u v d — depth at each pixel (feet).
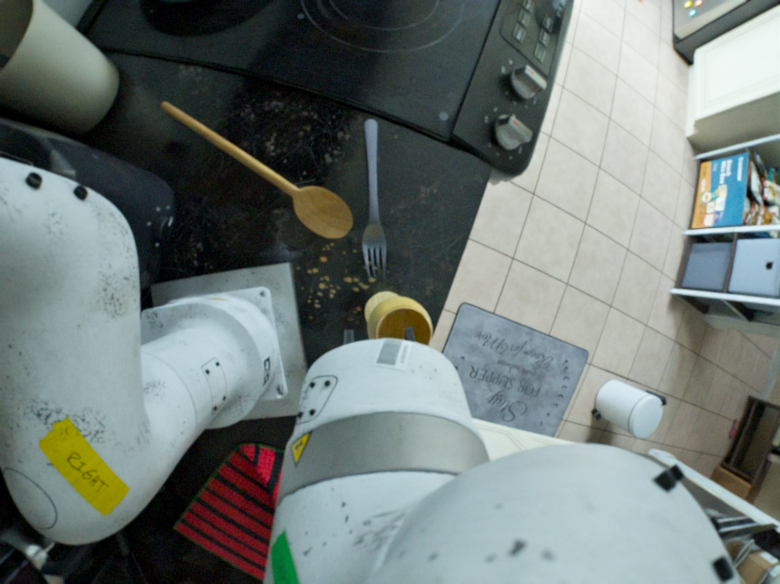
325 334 1.270
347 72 1.139
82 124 0.964
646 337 4.942
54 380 0.279
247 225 1.186
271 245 1.207
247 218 1.183
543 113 1.367
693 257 4.610
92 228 0.309
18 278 0.229
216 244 1.179
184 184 1.133
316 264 1.236
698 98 4.027
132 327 0.400
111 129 1.050
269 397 1.195
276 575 0.218
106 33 0.951
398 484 0.253
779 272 2.859
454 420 0.338
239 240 1.189
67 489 0.286
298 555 0.220
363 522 0.225
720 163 4.098
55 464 0.276
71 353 0.297
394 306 0.852
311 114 1.163
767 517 2.772
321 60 1.119
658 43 4.366
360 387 0.405
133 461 0.388
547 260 4.527
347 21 1.106
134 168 0.887
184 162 1.121
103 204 0.344
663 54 4.404
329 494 0.254
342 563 0.191
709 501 3.071
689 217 4.823
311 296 1.247
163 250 1.117
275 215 1.195
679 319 5.023
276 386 1.194
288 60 1.103
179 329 0.892
